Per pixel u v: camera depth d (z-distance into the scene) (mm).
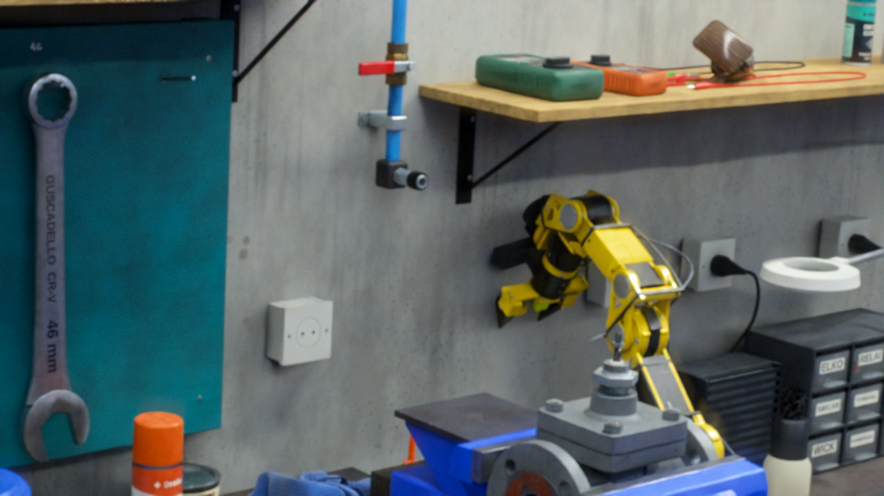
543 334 3320
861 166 3775
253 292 2921
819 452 3456
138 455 2595
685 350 3555
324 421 3055
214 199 2797
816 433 3437
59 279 2625
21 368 2651
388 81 2949
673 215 3467
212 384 2856
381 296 3079
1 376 2634
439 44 3056
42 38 2577
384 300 3085
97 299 2706
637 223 3413
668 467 2396
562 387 3373
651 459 2318
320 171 2957
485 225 3189
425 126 3070
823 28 3627
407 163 2981
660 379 2993
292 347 2929
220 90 2768
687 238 3482
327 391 3047
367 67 2874
